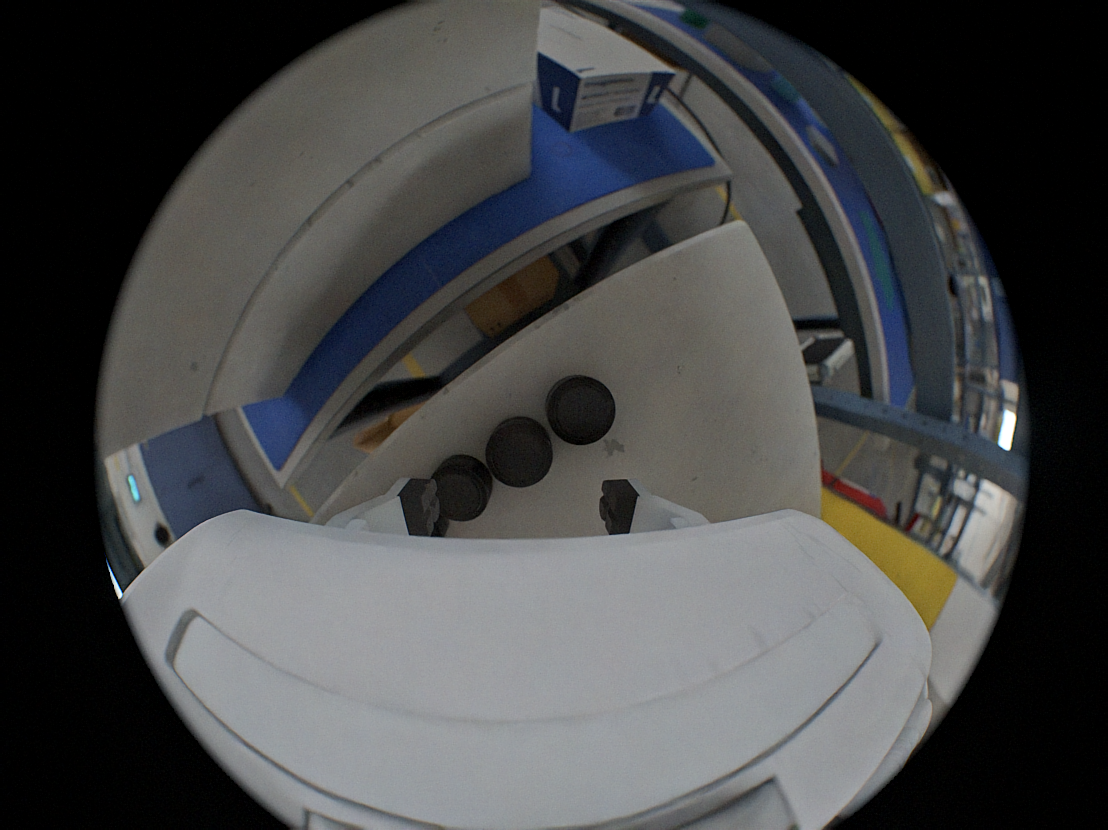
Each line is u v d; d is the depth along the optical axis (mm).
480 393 148
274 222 53
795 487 200
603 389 136
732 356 156
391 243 152
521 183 182
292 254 83
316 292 131
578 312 140
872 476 1632
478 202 171
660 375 156
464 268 205
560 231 205
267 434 218
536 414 155
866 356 312
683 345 151
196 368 60
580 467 168
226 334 74
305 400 217
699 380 159
